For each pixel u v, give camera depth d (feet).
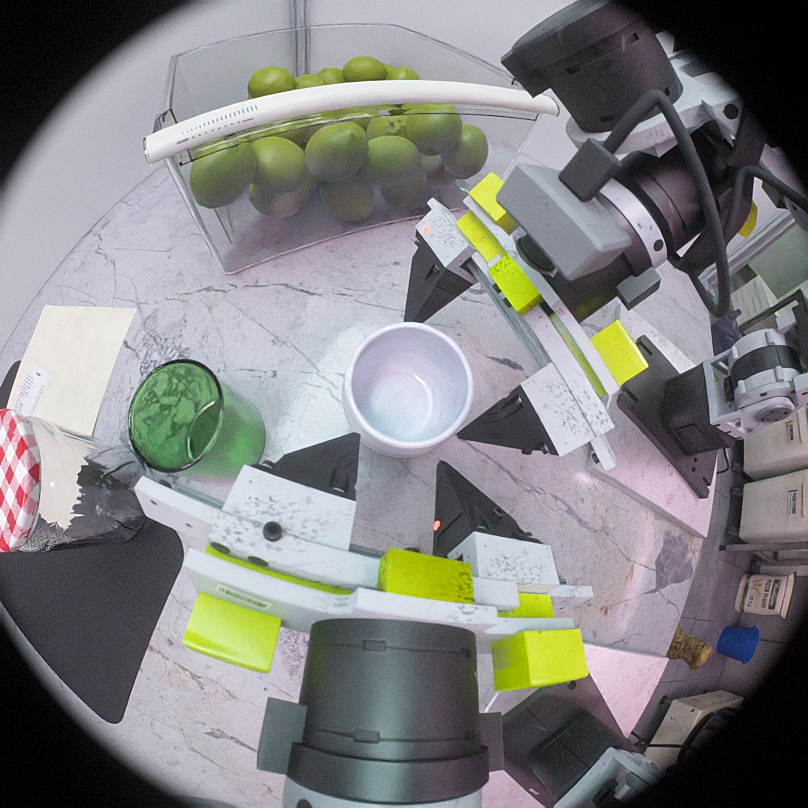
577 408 0.442
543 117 1.274
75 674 0.456
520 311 0.469
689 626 3.502
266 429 0.862
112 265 0.939
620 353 0.456
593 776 0.362
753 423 0.653
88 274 0.910
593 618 0.815
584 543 0.892
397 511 0.850
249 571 0.245
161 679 0.564
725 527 4.220
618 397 1.014
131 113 0.762
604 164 0.202
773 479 3.385
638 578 0.876
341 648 0.227
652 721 2.826
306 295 1.009
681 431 0.913
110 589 0.616
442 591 0.267
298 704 0.196
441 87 0.590
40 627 0.471
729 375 0.747
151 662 0.577
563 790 0.367
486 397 0.991
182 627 0.644
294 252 1.057
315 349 0.956
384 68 0.992
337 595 0.261
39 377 0.741
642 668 0.717
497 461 0.934
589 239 0.220
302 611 0.251
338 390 0.928
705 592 3.741
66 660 0.465
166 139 0.410
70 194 0.752
